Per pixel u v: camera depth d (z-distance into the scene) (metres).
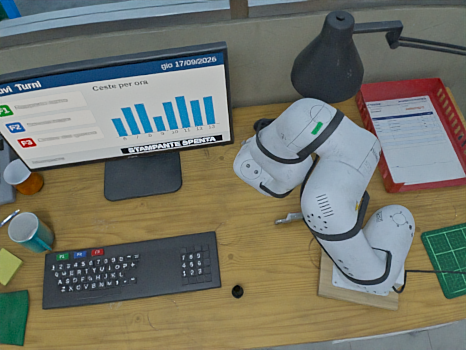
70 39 0.950
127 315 0.901
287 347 1.514
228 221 1.009
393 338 1.507
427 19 0.981
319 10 0.954
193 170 1.096
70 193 1.078
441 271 0.909
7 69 1.003
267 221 1.004
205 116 0.897
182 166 1.105
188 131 0.933
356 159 0.557
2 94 0.761
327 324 0.869
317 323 0.871
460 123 1.063
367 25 0.700
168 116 0.881
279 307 0.893
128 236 1.002
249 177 0.769
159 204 1.046
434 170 1.052
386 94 1.191
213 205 1.036
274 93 1.185
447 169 1.051
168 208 1.038
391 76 1.166
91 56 0.998
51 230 1.003
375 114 1.159
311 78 0.750
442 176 1.041
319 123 0.561
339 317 0.876
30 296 0.932
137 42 0.972
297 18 0.951
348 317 0.874
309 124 0.563
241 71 1.091
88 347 0.867
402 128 1.129
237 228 0.998
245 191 1.053
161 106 0.852
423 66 1.137
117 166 1.101
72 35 0.952
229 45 1.006
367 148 0.568
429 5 0.955
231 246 0.974
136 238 0.998
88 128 0.879
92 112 0.839
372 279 0.612
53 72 0.739
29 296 0.932
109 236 1.005
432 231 0.965
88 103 0.816
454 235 0.955
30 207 1.061
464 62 1.131
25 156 0.929
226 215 1.018
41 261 0.979
